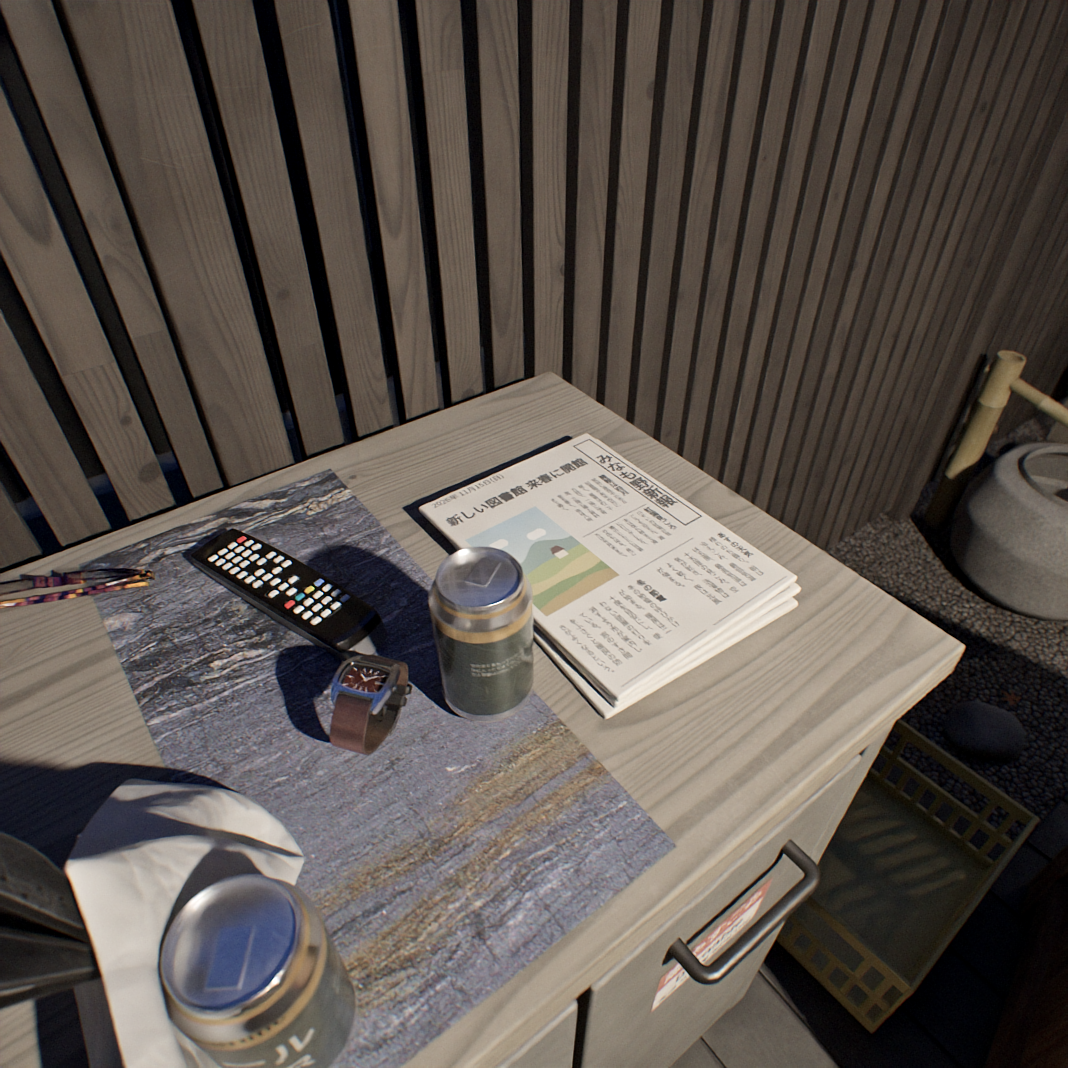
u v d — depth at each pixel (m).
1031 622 1.832
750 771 0.506
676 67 0.836
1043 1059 0.951
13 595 0.618
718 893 0.608
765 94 0.950
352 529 0.684
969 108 1.241
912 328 1.571
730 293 1.131
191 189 0.590
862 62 1.020
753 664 0.575
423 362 0.847
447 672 0.495
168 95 0.547
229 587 0.615
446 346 0.857
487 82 0.714
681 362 1.135
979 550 1.814
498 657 0.474
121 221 0.591
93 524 0.712
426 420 0.824
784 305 1.221
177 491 2.585
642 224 0.961
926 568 1.971
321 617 0.574
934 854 1.379
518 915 0.432
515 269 0.855
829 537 1.915
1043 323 2.041
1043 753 1.554
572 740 0.521
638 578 0.614
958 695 1.663
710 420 1.280
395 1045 0.383
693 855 0.462
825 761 0.512
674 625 0.576
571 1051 0.594
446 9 0.655
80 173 0.558
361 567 0.647
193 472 0.746
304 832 0.468
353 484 0.737
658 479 0.750
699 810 0.484
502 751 0.514
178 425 0.711
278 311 0.711
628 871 0.452
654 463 0.770
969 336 1.734
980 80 1.216
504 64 0.714
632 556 0.634
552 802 0.486
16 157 0.531
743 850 0.490
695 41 0.832
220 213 0.612
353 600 0.588
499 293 0.859
